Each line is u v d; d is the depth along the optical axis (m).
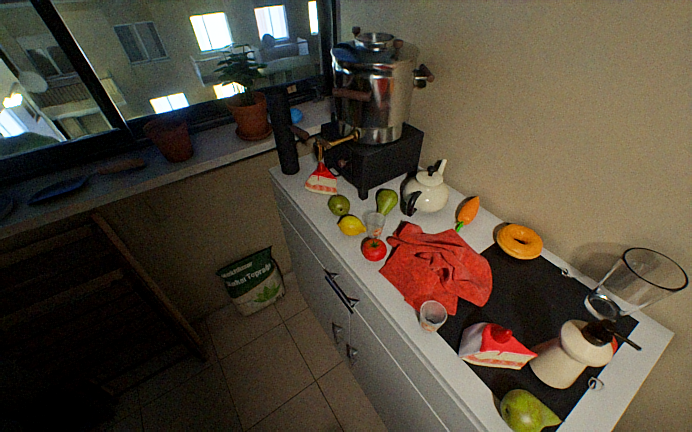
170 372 1.292
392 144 0.772
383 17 0.824
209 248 1.234
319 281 0.990
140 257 1.074
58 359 0.920
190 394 1.229
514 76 0.599
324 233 0.750
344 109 0.724
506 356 0.479
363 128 0.728
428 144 0.886
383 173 0.819
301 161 0.990
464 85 0.702
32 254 0.845
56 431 1.137
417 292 0.590
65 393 1.210
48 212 0.689
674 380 0.587
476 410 0.467
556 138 0.582
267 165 1.156
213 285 1.378
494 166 0.727
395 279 0.639
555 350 0.455
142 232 1.021
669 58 0.416
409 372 0.624
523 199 0.698
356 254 0.699
